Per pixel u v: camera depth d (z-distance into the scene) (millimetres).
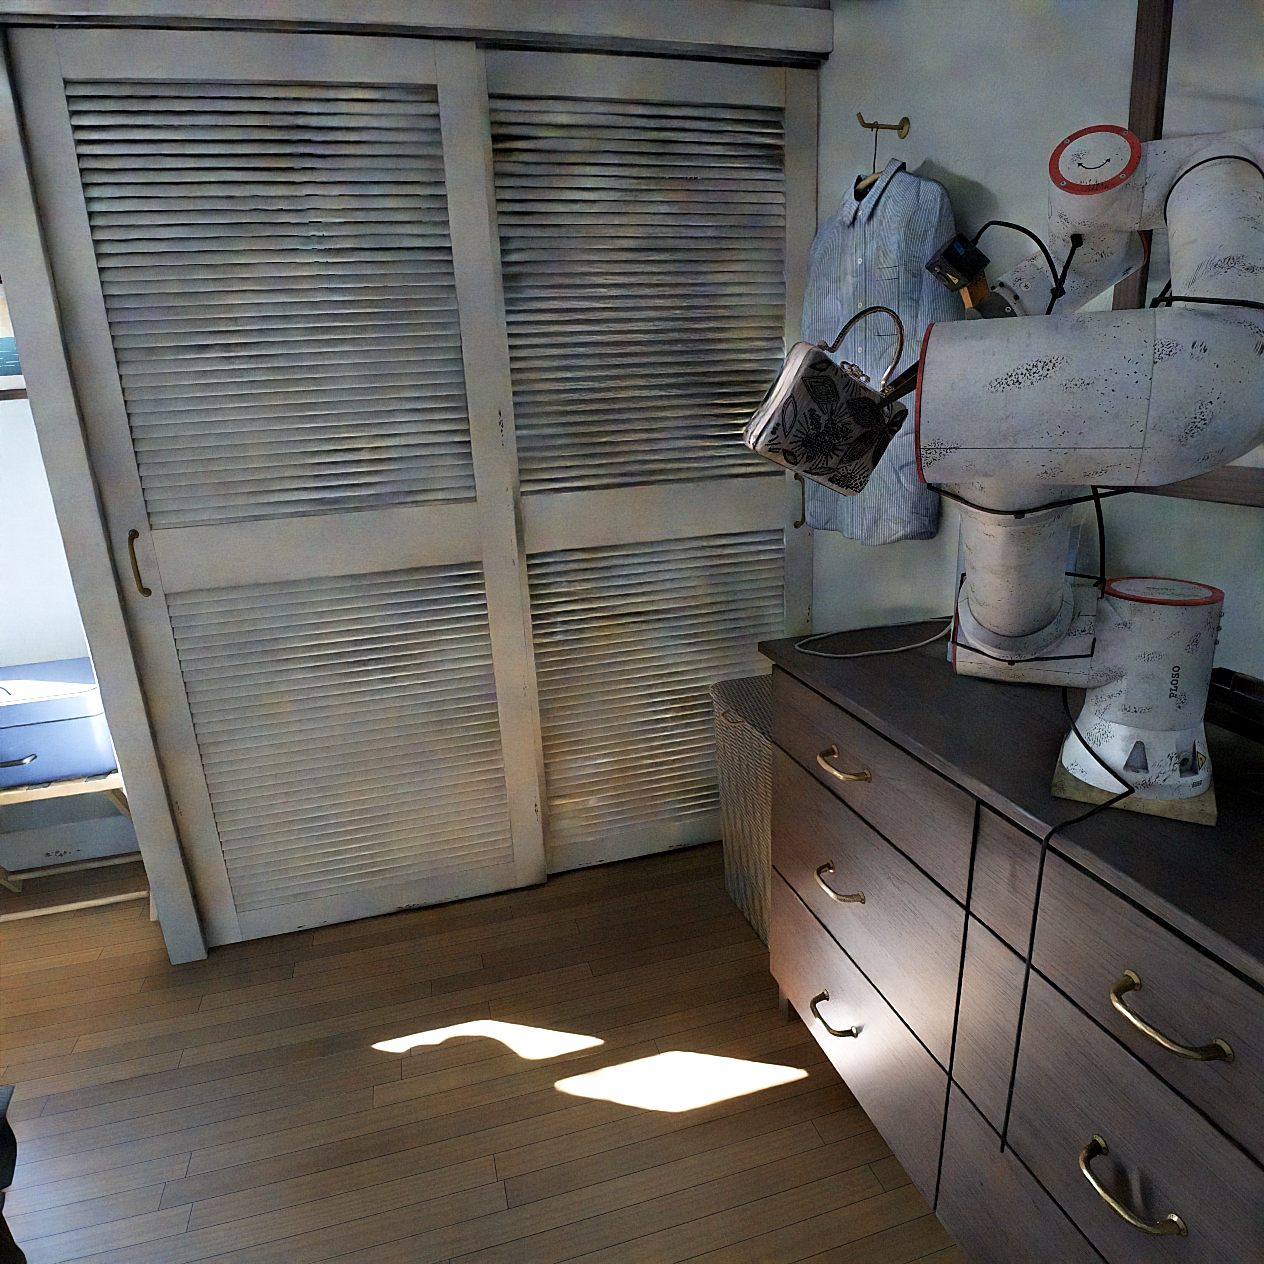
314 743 1941
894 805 1134
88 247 1545
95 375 1607
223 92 1539
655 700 2203
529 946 1974
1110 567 1266
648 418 2004
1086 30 1166
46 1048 1696
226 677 1853
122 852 2479
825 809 1342
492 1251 1247
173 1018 1776
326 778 1977
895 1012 1201
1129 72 1109
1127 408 488
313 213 1649
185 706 1829
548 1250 1245
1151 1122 750
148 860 1870
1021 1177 950
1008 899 920
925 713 1127
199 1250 1259
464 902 2163
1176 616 791
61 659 2298
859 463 934
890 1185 1320
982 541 680
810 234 1972
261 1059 1652
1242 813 825
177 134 1539
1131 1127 775
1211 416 475
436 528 1880
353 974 1900
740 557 2162
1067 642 846
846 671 1311
